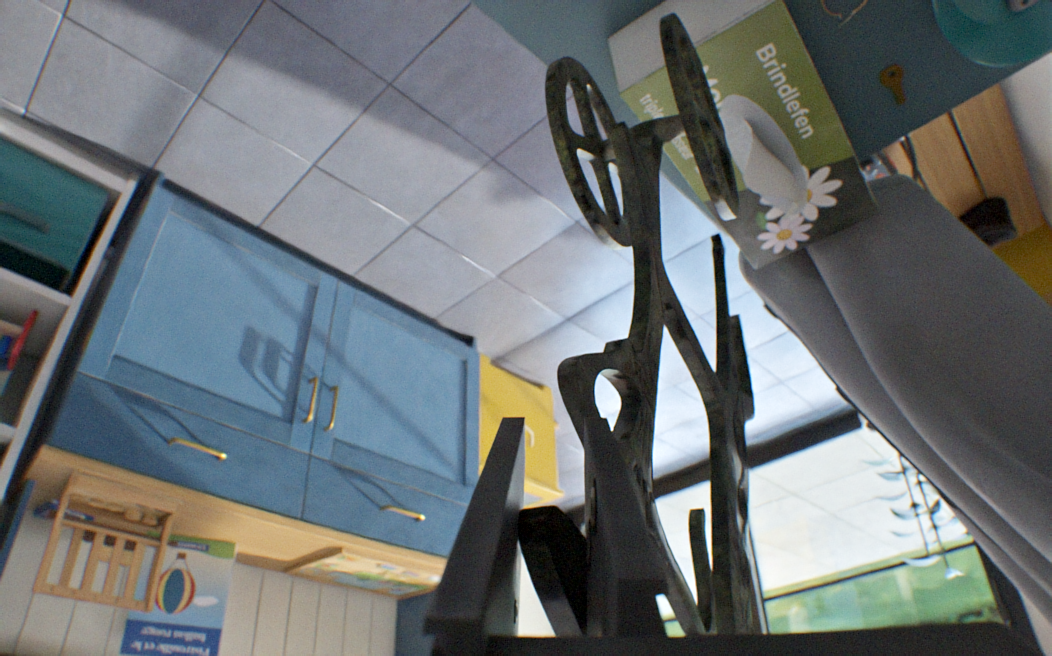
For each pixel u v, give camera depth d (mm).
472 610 52
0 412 1422
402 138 1610
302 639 1753
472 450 2051
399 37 1379
